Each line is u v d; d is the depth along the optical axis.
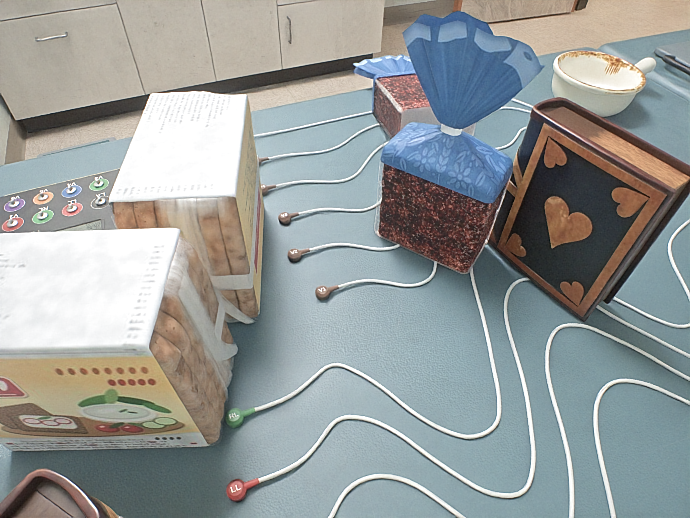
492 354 0.380
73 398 0.261
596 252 0.360
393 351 0.383
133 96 1.869
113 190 0.304
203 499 0.303
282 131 0.598
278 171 0.545
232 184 0.310
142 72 1.818
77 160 0.554
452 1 2.741
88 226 0.425
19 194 0.455
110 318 0.233
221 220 0.313
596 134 0.345
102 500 0.301
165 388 0.256
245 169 0.362
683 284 0.434
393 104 0.557
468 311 0.412
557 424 0.342
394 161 0.395
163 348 0.236
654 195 0.303
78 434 0.301
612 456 0.326
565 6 2.826
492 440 0.334
